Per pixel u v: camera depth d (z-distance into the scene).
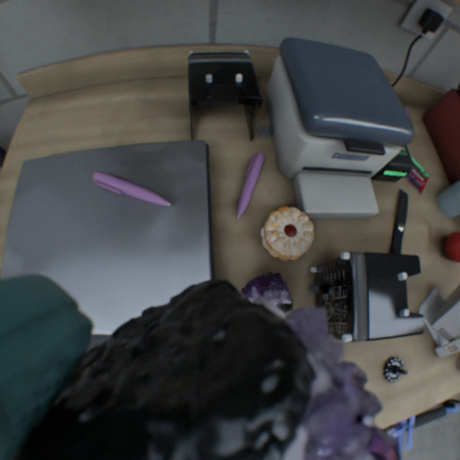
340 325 0.246
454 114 0.365
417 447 1.011
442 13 0.239
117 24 0.303
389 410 0.289
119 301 0.260
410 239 0.369
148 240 0.282
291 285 0.331
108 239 0.278
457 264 0.367
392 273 0.244
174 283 0.272
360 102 0.256
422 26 0.266
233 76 0.303
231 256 0.335
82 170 0.299
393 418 0.285
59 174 0.295
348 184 0.352
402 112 0.263
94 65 0.356
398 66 0.394
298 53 0.274
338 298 0.258
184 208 0.296
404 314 0.225
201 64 0.306
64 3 0.237
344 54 0.287
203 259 0.282
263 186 0.368
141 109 0.393
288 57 0.281
